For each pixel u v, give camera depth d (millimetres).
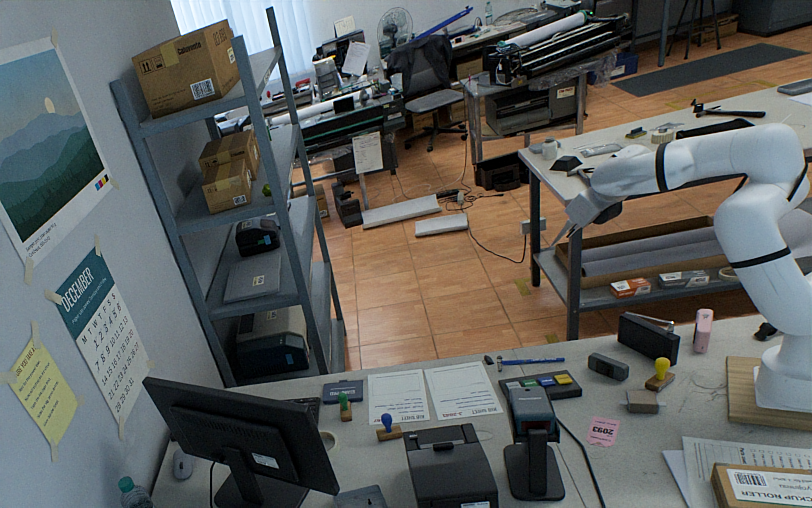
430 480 1083
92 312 1420
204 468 1496
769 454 1031
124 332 1568
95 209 1536
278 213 1880
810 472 937
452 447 1129
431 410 1407
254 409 1113
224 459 1296
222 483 1428
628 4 5747
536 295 3095
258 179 2155
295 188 5884
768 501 920
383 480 1274
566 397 1299
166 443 1727
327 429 1469
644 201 3531
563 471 1148
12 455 1058
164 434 1724
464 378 1461
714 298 2645
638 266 2574
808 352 1032
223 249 2718
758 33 5223
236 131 4759
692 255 2506
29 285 1196
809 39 4794
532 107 4143
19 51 1299
